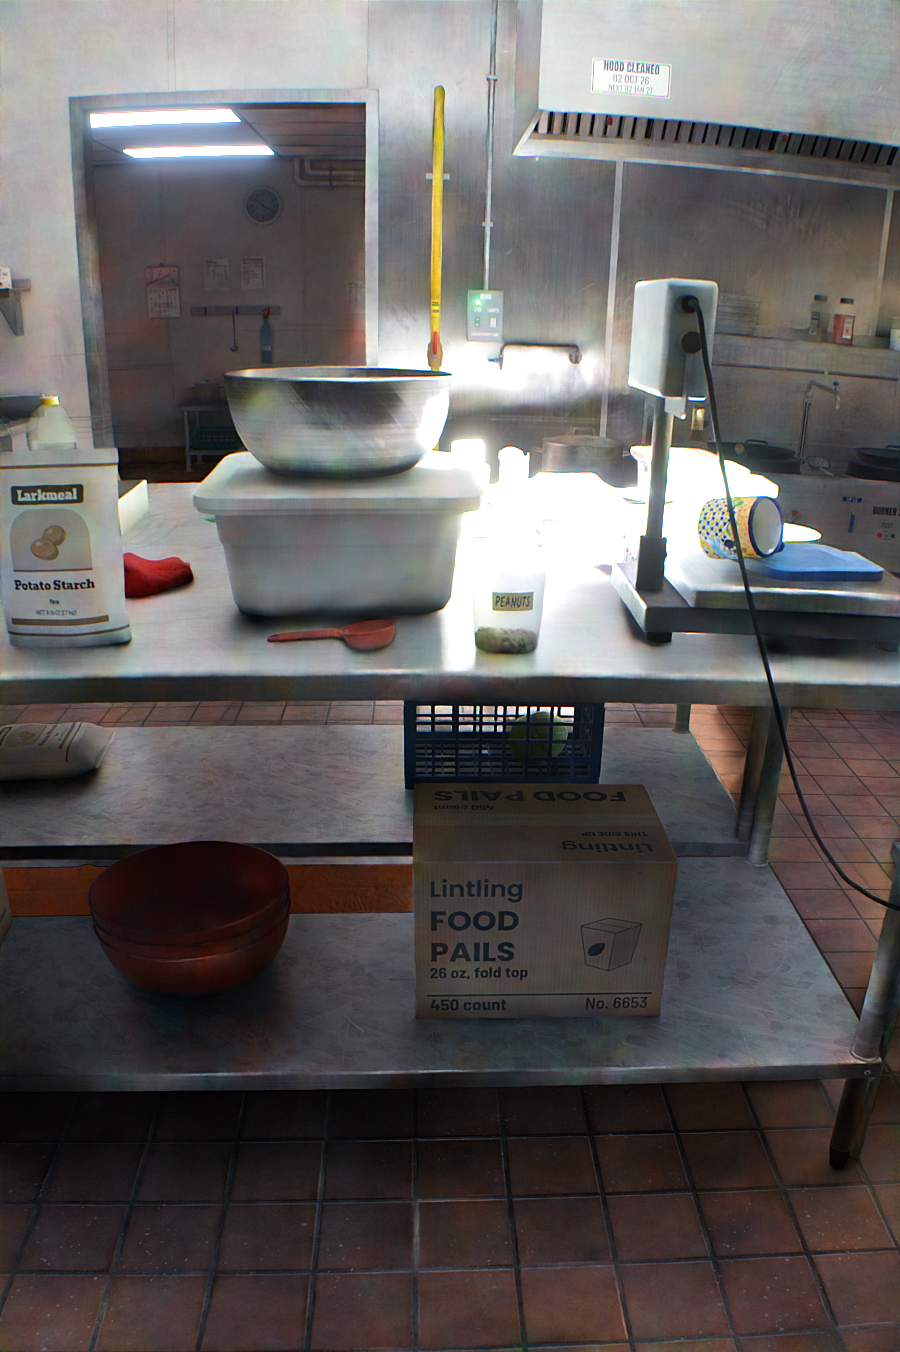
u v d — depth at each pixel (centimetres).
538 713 281.1
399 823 255.1
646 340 140.4
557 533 207.4
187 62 393.7
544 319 463.5
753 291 462.6
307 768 281.6
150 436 960.0
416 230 439.4
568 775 274.7
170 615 159.1
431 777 270.9
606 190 436.1
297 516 148.5
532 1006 188.9
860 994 247.3
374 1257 175.2
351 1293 168.6
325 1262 173.8
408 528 151.7
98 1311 162.4
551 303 460.1
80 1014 185.4
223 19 386.0
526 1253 177.4
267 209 865.7
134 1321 161.3
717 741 382.3
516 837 181.5
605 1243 180.0
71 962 199.2
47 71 388.5
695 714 405.9
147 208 856.0
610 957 185.0
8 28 376.8
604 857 176.5
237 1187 187.2
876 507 426.2
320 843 245.3
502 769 271.5
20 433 433.4
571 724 266.8
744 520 152.4
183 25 385.5
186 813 255.9
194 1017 186.2
